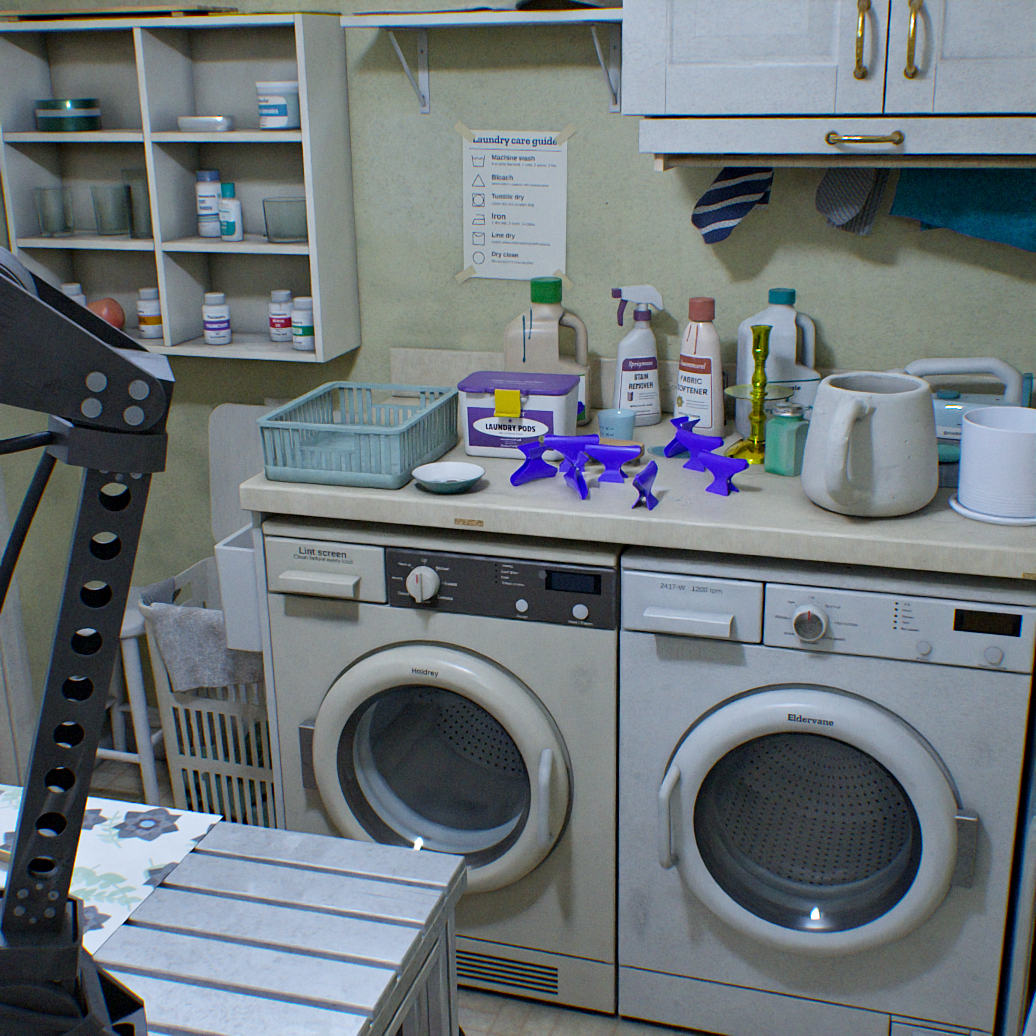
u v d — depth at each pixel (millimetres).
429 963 1192
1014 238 2250
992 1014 2149
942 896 2077
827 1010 2239
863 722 2022
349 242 2721
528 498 2149
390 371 2817
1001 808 2041
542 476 2239
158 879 1208
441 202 2675
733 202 2364
